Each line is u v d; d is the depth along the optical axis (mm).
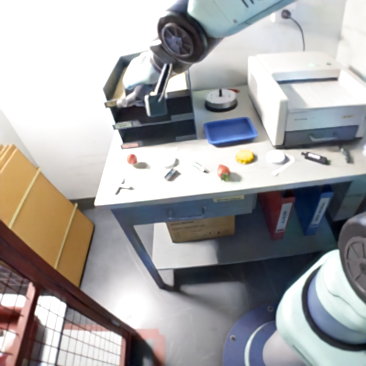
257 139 789
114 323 860
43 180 1225
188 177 713
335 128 682
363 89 626
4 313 622
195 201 715
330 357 320
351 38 834
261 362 819
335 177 636
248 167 707
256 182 664
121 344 941
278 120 668
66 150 1317
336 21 865
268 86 688
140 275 1297
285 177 661
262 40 938
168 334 1066
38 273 519
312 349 337
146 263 1018
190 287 1217
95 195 1590
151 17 868
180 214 757
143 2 826
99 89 1076
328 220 1264
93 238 1505
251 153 728
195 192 670
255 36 927
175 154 792
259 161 718
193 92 1074
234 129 836
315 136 703
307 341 346
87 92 1082
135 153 825
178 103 846
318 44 940
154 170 753
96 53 957
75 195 1586
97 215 1632
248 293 1152
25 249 489
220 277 1232
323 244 1088
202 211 724
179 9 236
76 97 1096
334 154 695
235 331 997
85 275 1331
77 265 1308
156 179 725
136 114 835
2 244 426
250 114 895
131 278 1291
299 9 842
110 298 1222
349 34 840
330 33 902
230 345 958
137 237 895
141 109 854
